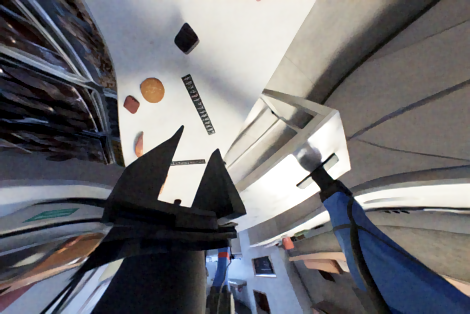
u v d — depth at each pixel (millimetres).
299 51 729
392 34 755
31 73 206
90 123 269
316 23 646
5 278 434
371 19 690
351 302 937
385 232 856
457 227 750
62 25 178
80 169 351
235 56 152
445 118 502
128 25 117
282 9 118
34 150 326
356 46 749
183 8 111
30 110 240
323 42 705
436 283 123
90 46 191
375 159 564
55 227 308
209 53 146
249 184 363
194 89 180
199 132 235
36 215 315
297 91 958
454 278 660
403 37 685
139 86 162
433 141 495
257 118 1130
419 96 555
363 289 122
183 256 51
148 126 213
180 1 109
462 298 123
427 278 123
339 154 312
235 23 122
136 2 109
